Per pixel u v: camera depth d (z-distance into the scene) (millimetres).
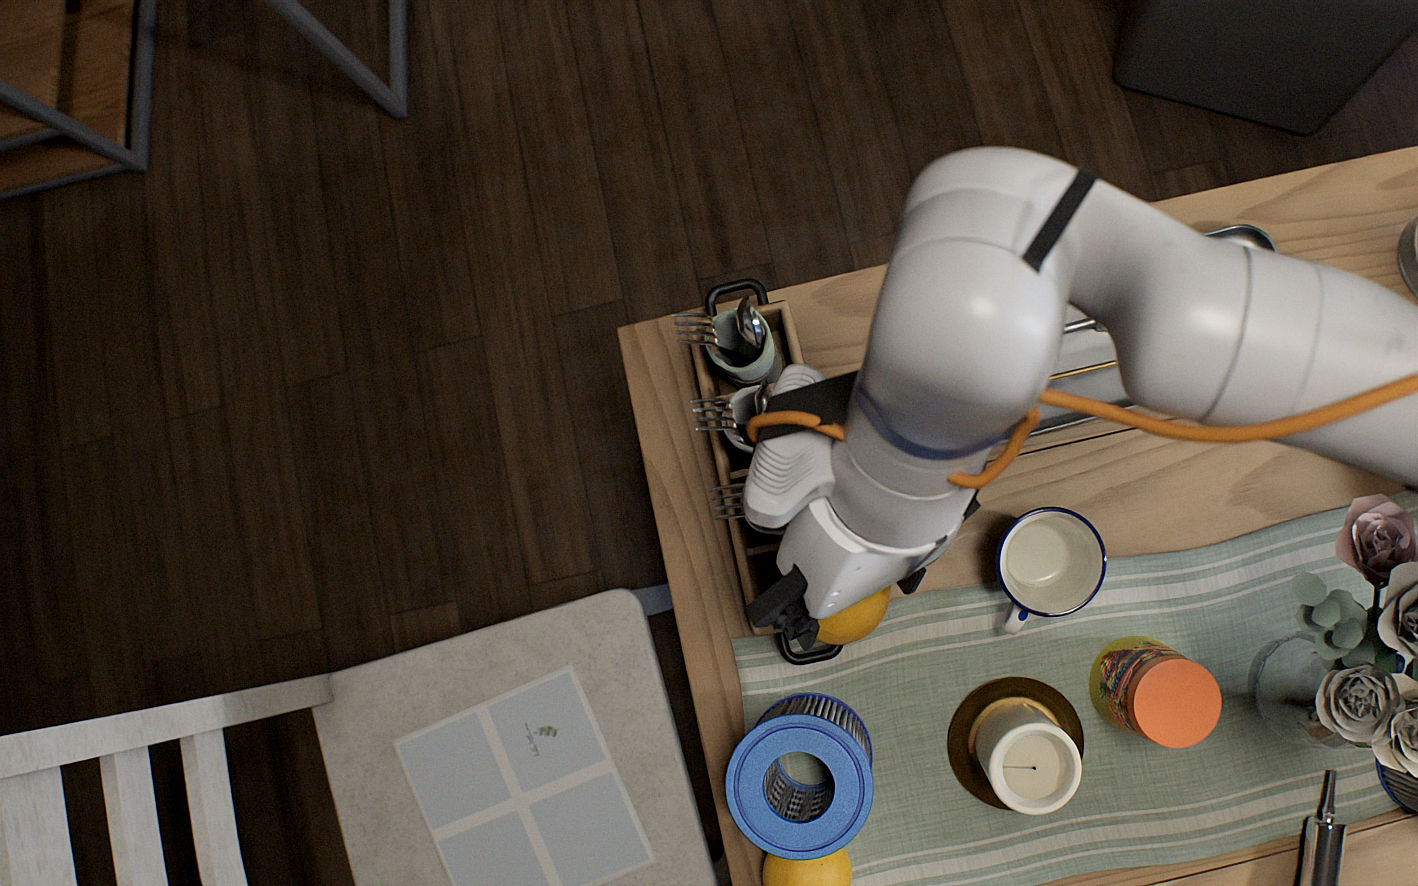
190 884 1740
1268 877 823
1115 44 1673
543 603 1705
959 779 858
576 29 1812
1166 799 842
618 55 1794
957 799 867
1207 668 849
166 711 990
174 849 1752
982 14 1711
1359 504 623
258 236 1857
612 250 1755
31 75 1682
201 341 1850
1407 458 355
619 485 1709
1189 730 729
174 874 1747
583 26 1810
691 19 1783
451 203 1807
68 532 1850
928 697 880
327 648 1750
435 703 1244
